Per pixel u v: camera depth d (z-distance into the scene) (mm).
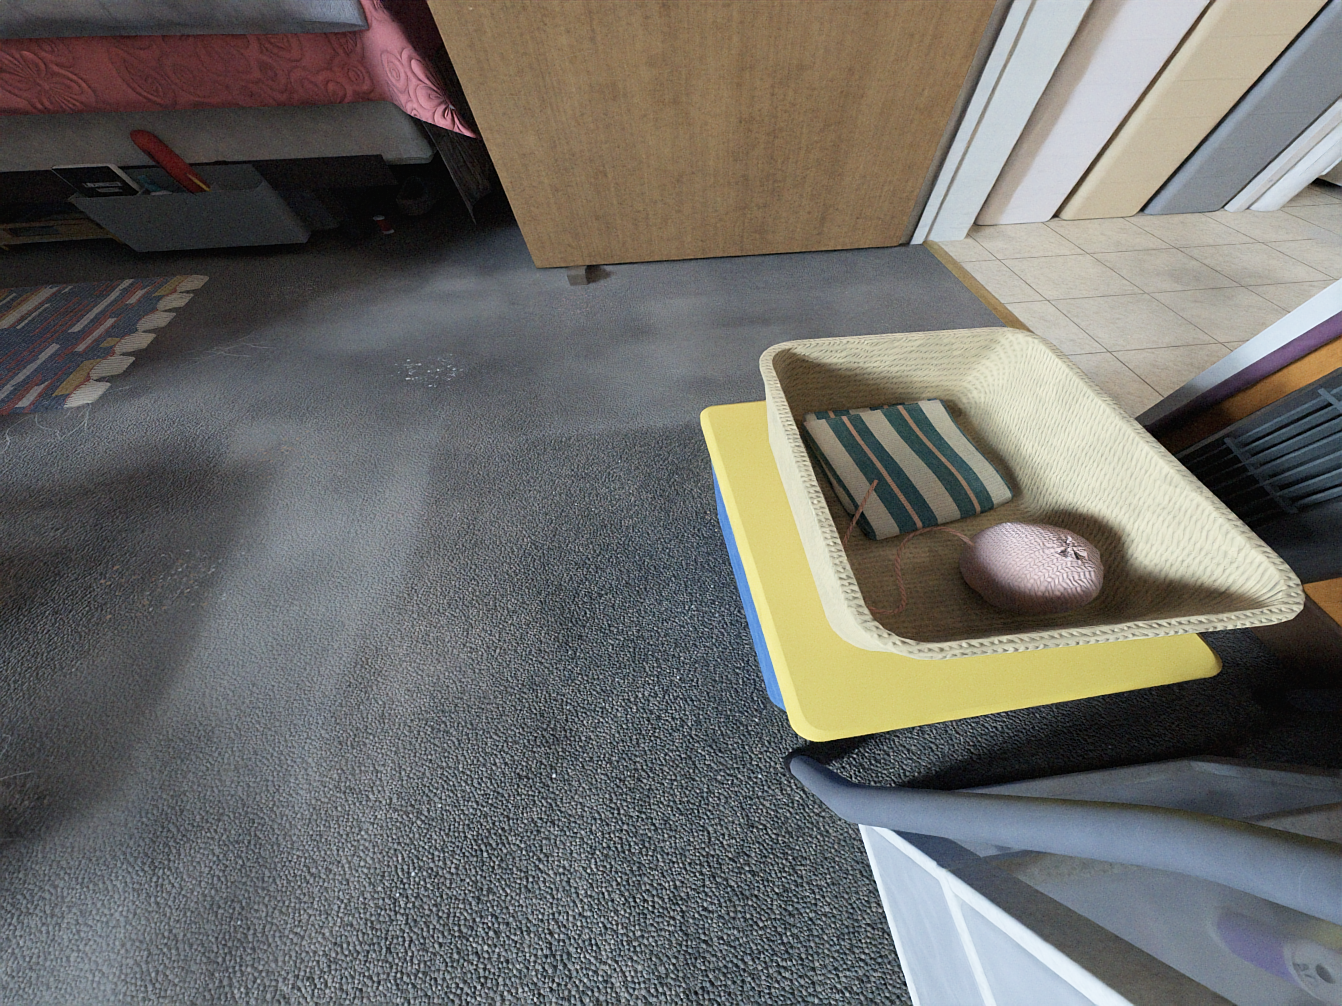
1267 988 326
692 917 376
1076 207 1164
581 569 576
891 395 380
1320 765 439
